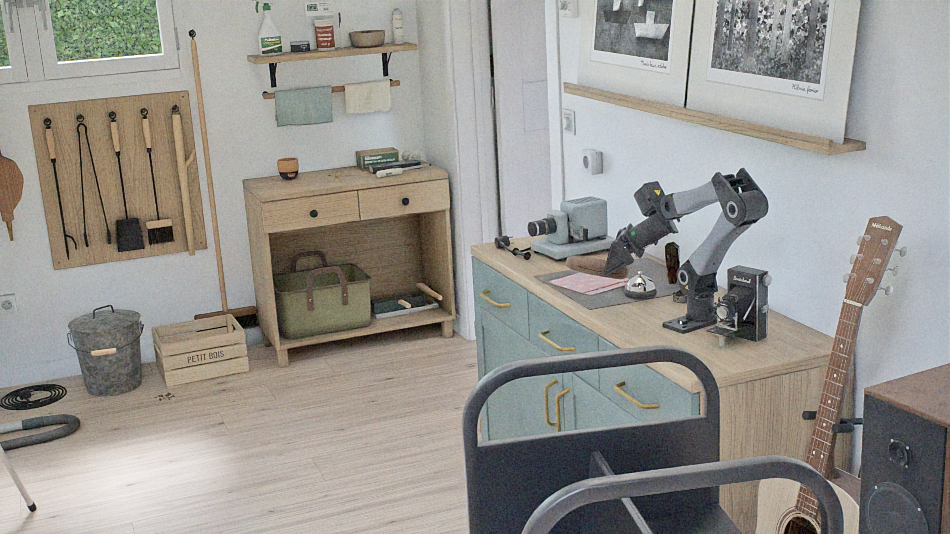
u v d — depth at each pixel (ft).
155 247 16.194
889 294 7.416
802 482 4.571
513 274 10.896
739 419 8.300
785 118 8.684
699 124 9.537
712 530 5.853
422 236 17.504
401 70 16.940
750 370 8.230
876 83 7.965
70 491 12.734
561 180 12.917
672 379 8.323
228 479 12.811
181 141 15.845
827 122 8.239
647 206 9.464
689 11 9.841
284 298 15.909
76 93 15.393
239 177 16.453
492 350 11.814
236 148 16.339
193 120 16.030
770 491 8.079
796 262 9.129
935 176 7.574
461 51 15.650
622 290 10.132
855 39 7.932
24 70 15.094
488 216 16.385
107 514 12.165
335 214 15.687
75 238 15.772
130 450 13.698
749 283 8.661
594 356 5.750
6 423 14.378
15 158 15.312
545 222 11.184
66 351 16.158
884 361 8.324
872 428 6.583
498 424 11.980
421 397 14.791
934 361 7.843
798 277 9.134
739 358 8.429
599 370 9.454
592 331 9.488
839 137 8.127
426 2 16.324
